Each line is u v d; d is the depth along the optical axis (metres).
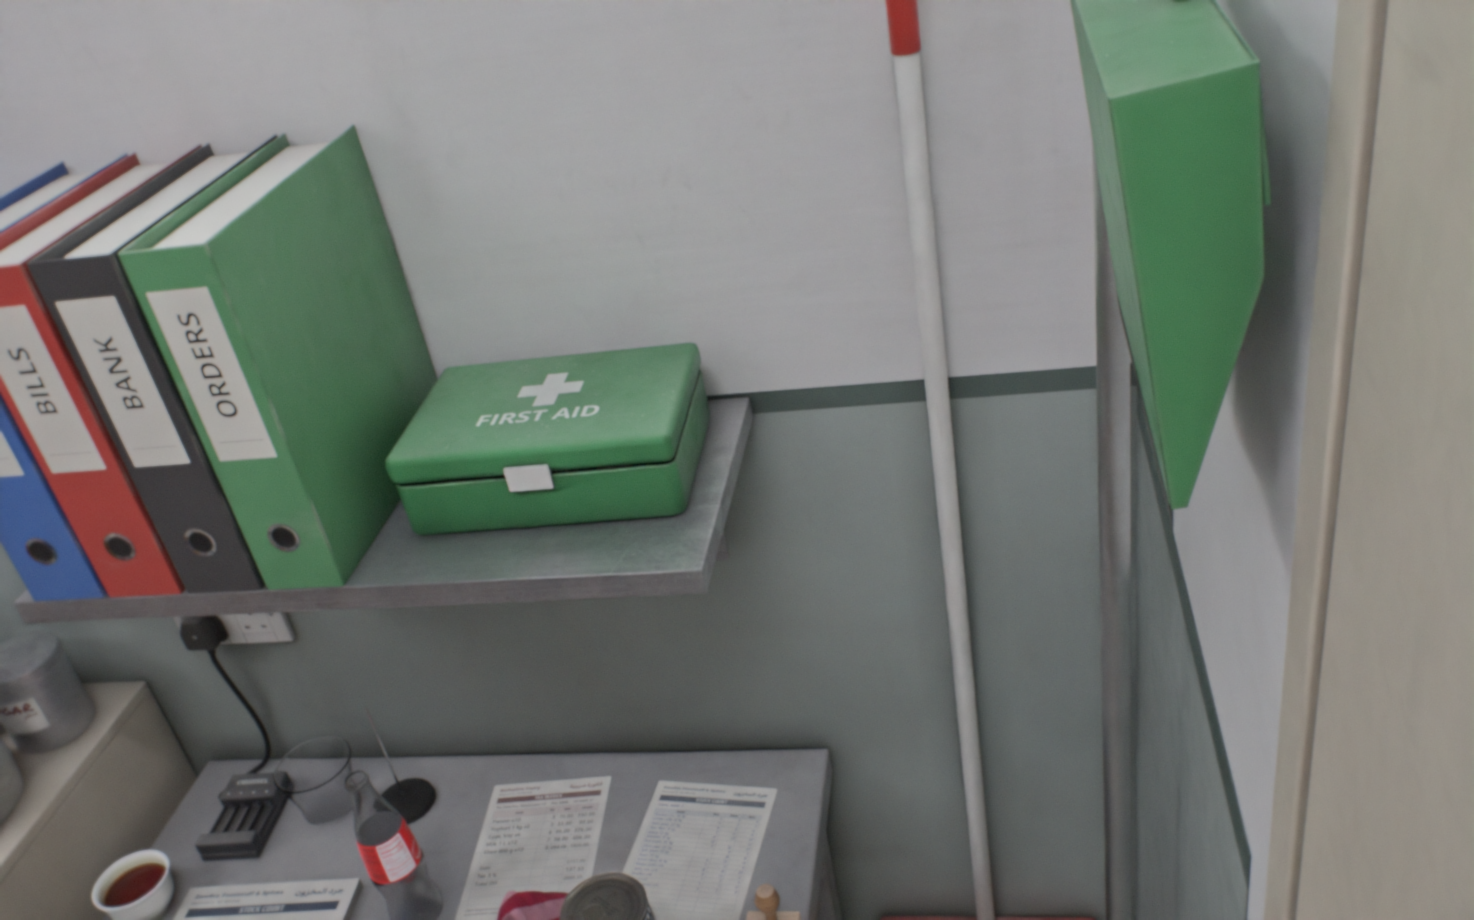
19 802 1.458
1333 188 0.463
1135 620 1.367
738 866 1.391
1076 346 1.203
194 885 1.498
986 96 1.089
